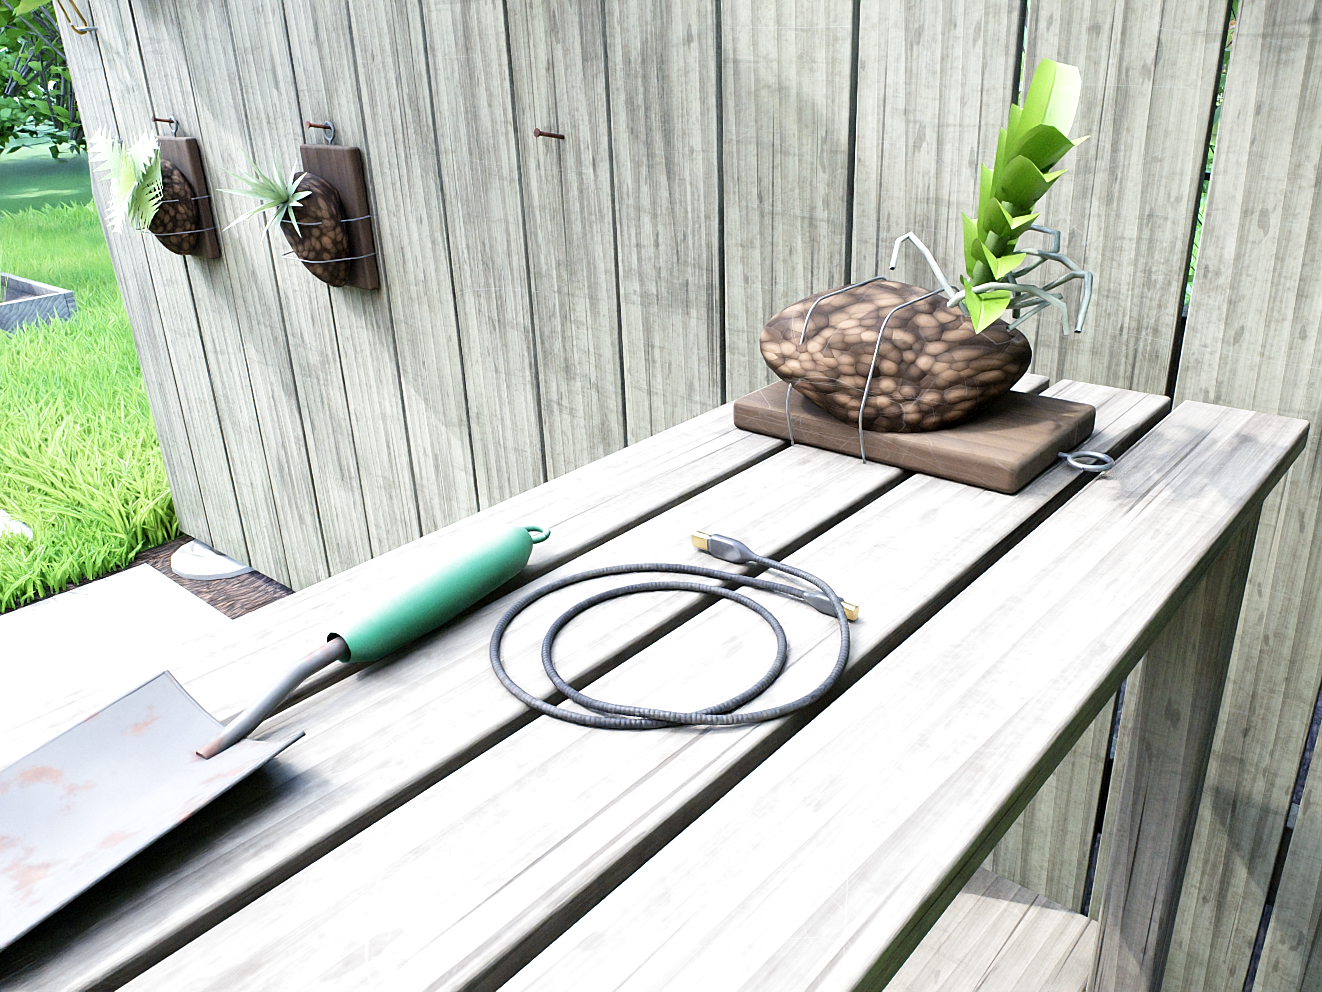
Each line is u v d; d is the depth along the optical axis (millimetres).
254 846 339
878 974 294
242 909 315
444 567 456
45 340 3454
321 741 390
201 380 1939
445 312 1395
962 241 895
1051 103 564
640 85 1063
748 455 637
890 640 449
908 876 317
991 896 913
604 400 1250
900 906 306
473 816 349
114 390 3055
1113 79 778
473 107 1233
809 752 373
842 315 634
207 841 342
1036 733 378
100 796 355
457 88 1240
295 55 1425
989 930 879
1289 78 707
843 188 952
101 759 367
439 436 1498
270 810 355
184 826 350
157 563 2171
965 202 883
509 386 1358
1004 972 840
